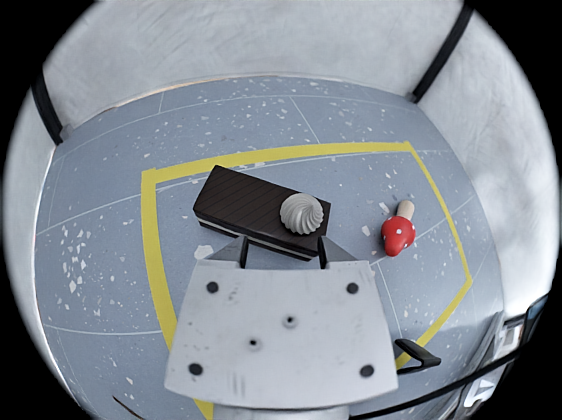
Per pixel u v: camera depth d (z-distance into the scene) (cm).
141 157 21.6
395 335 17.8
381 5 18.7
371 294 8.2
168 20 15.8
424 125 43.1
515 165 20.4
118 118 23.9
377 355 5.7
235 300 8.2
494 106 21.3
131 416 6.3
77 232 15.1
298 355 6.2
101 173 19.2
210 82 31.1
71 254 13.7
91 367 8.0
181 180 21.3
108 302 13.4
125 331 12.7
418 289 21.0
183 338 6.4
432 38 24.7
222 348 6.3
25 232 7.9
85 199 17.1
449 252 25.0
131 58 18.5
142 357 12.0
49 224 13.3
